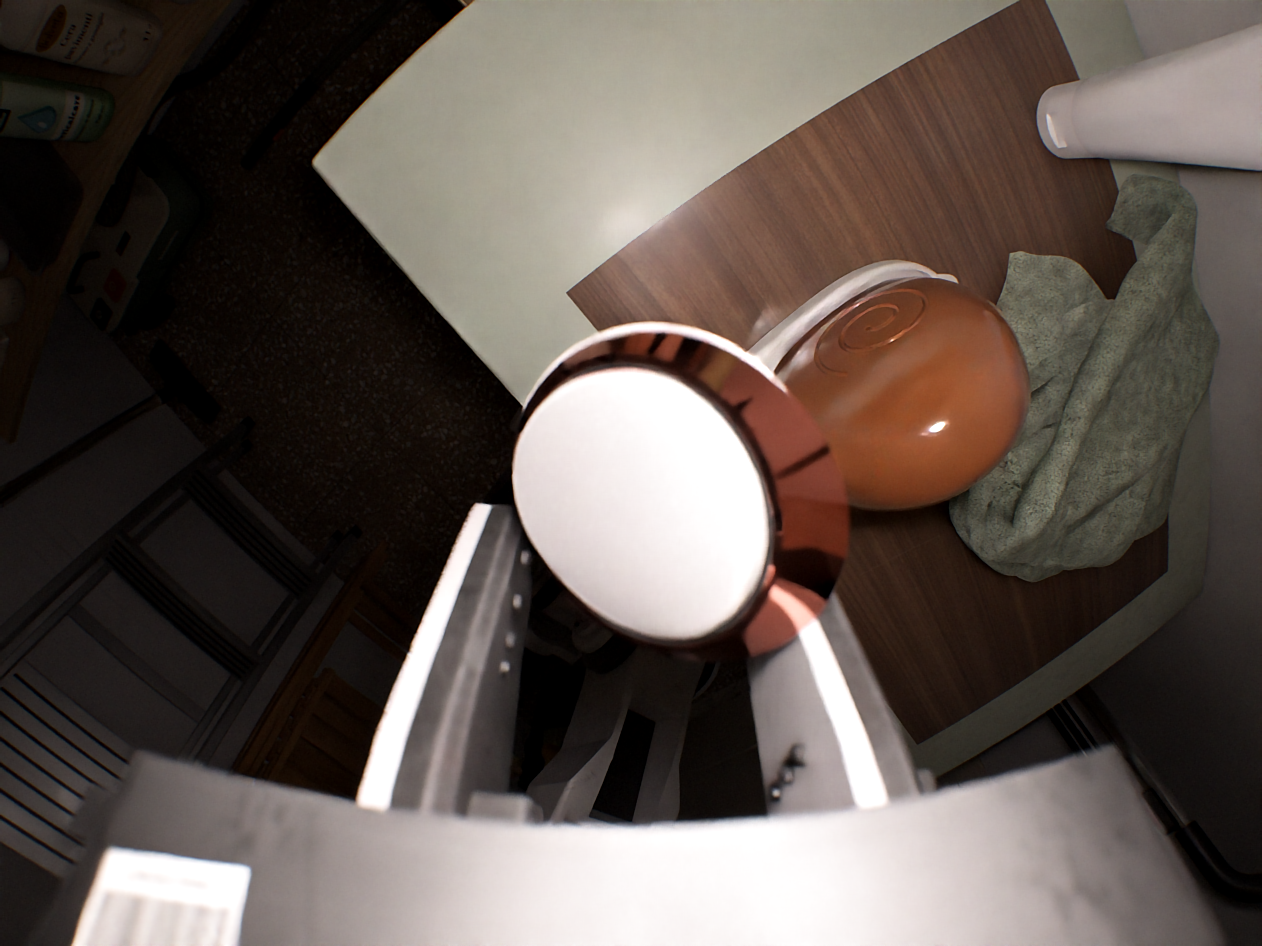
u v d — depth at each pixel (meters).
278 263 0.942
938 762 0.432
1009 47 0.168
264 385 1.068
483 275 0.217
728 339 0.236
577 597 0.082
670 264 0.219
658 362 0.065
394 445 1.164
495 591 0.071
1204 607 0.371
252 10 0.652
